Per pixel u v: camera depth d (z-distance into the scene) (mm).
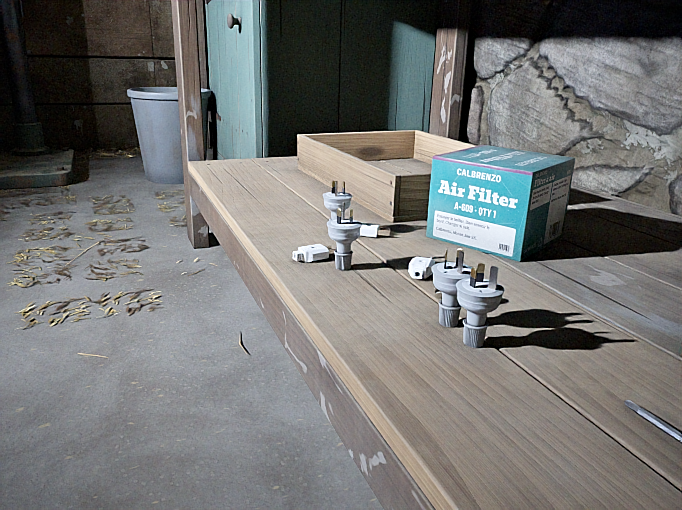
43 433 671
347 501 584
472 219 714
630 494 330
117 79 2293
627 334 517
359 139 1190
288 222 813
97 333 902
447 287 499
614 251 733
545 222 719
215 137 1928
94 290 1055
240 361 834
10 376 781
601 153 1097
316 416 716
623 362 470
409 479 365
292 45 1379
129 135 2378
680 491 334
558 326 529
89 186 1792
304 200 938
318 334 509
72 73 2226
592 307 570
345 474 621
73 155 2039
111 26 2222
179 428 687
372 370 448
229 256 869
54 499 576
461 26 1348
